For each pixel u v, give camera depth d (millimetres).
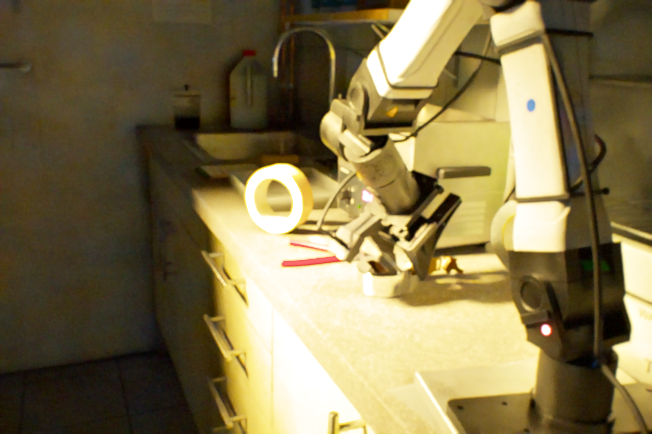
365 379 639
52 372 2413
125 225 2422
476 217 1020
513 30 515
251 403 1226
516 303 541
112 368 2455
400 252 1023
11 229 2272
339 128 805
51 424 2093
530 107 517
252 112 2303
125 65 2279
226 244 1137
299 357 938
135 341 2553
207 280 1528
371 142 748
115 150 2340
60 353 2450
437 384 600
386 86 687
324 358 730
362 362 672
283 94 2505
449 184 986
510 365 639
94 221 2375
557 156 500
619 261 517
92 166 2323
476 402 553
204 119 2436
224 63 2411
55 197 2301
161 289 2332
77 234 2363
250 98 2245
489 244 1075
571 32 501
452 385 599
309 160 1762
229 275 1312
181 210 1793
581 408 507
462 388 594
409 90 693
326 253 1009
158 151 1840
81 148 2293
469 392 588
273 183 1458
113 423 2110
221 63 2407
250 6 2394
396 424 574
